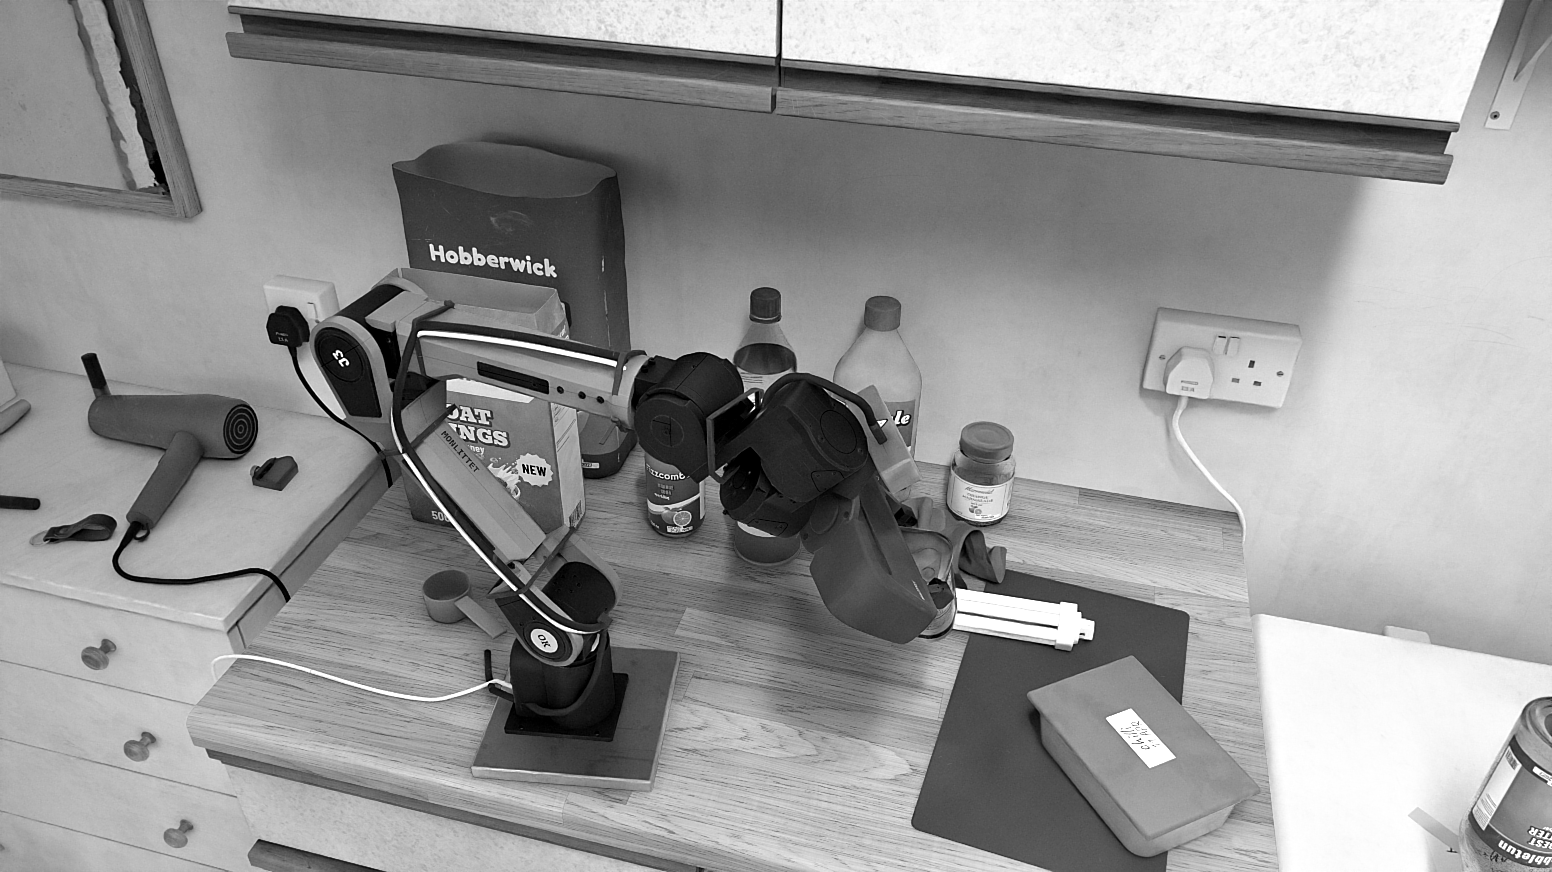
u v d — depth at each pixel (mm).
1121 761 984
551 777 1018
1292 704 1197
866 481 857
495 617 1196
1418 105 784
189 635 1368
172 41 1377
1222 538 1323
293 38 963
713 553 1286
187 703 1454
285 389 1648
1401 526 1320
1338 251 1167
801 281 1341
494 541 963
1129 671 1071
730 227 1326
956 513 1332
